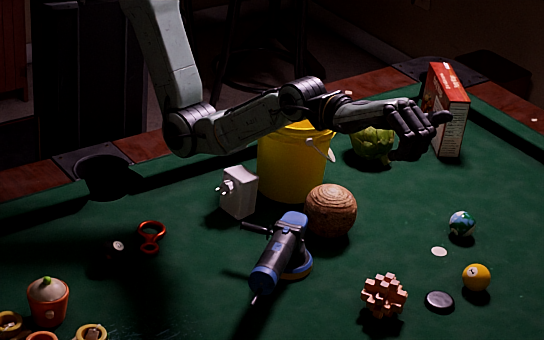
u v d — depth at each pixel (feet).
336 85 8.689
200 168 7.601
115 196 7.684
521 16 13.143
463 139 8.376
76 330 5.942
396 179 7.734
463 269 6.824
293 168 7.112
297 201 7.287
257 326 6.126
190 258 6.641
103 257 6.378
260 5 16.455
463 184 7.764
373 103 5.346
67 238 6.699
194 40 13.694
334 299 6.418
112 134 7.748
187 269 6.538
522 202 7.623
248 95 14.090
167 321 6.087
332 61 15.292
